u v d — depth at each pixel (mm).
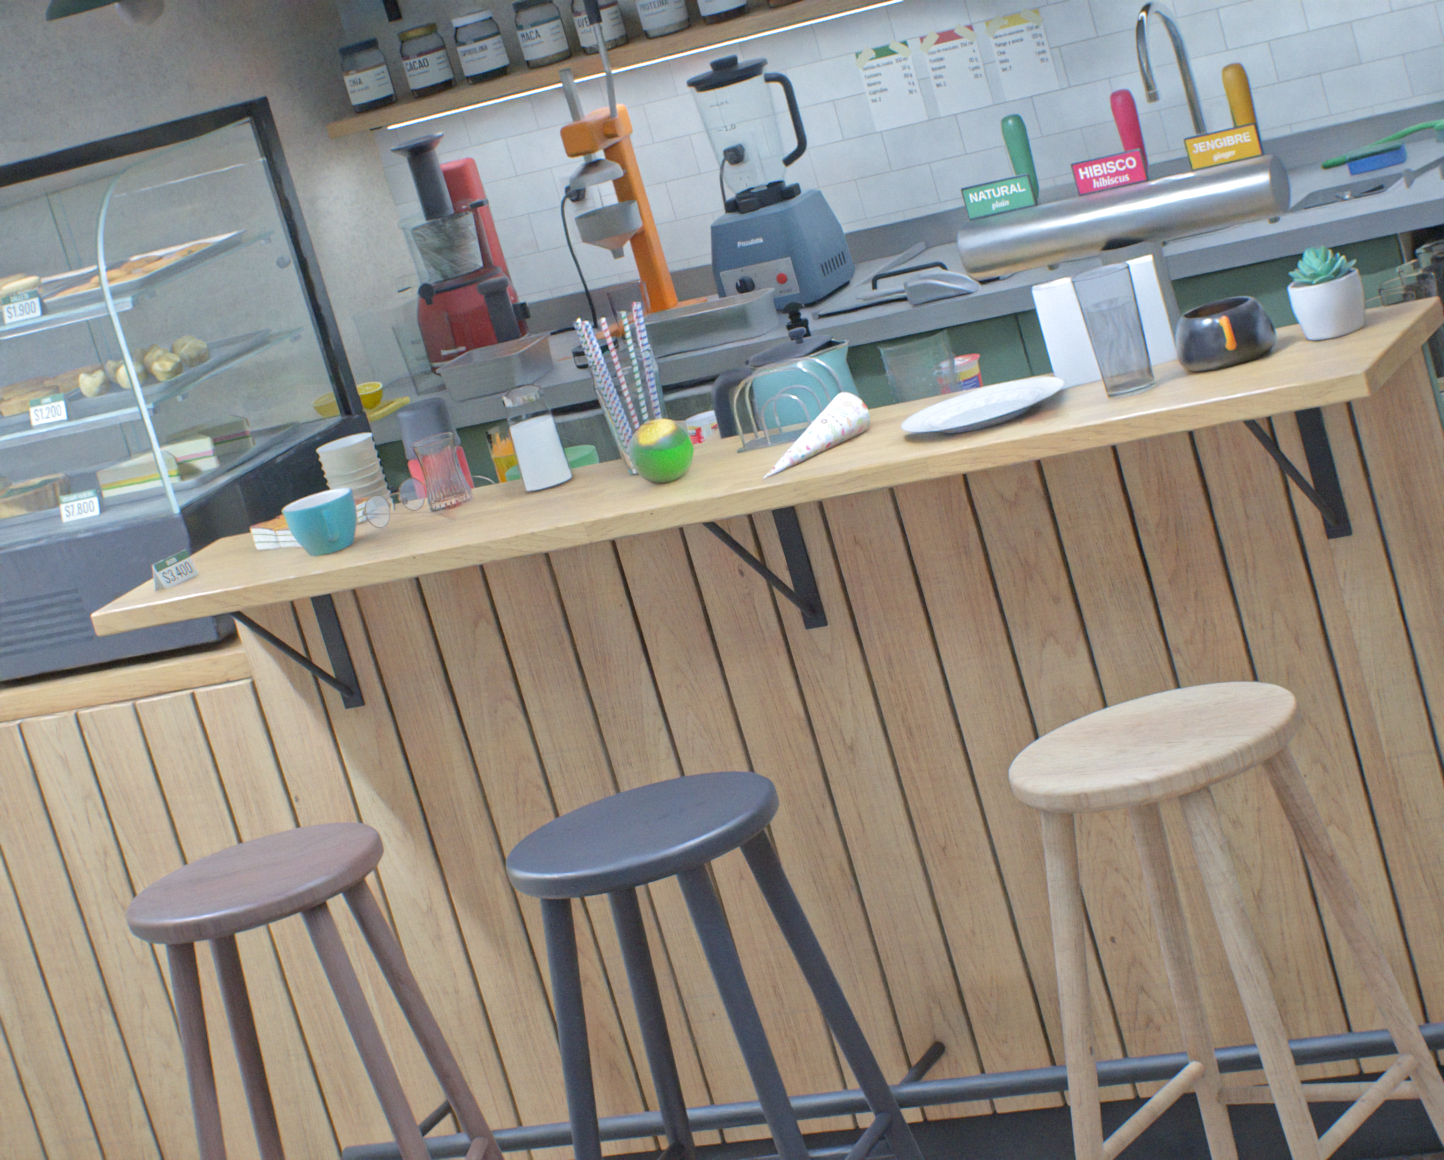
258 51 7445
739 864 5269
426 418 5365
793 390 5203
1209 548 4869
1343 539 4796
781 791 5211
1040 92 7184
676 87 7470
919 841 5152
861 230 7394
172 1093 5765
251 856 5063
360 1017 4884
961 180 7298
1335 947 4962
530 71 7368
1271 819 4944
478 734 5371
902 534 5033
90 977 5761
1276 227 6471
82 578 5593
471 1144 5150
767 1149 5405
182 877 5053
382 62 7531
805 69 7355
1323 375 4465
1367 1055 4803
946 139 7285
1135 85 7111
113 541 5553
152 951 5705
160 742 5585
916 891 5175
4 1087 5887
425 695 5386
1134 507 4892
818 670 5135
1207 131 6981
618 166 7208
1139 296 4784
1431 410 4705
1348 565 4804
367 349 7612
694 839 4545
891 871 5181
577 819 4779
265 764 5525
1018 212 5016
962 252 5034
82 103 6926
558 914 4638
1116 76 7120
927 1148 5304
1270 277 6470
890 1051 5263
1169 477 4862
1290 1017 5015
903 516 5021
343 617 5401
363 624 5396
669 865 4533
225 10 7369
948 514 4995
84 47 6958
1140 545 4916
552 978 4657
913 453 4701
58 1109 5858
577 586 5240
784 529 5086
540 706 5319
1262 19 6982
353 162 7676
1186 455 4844
